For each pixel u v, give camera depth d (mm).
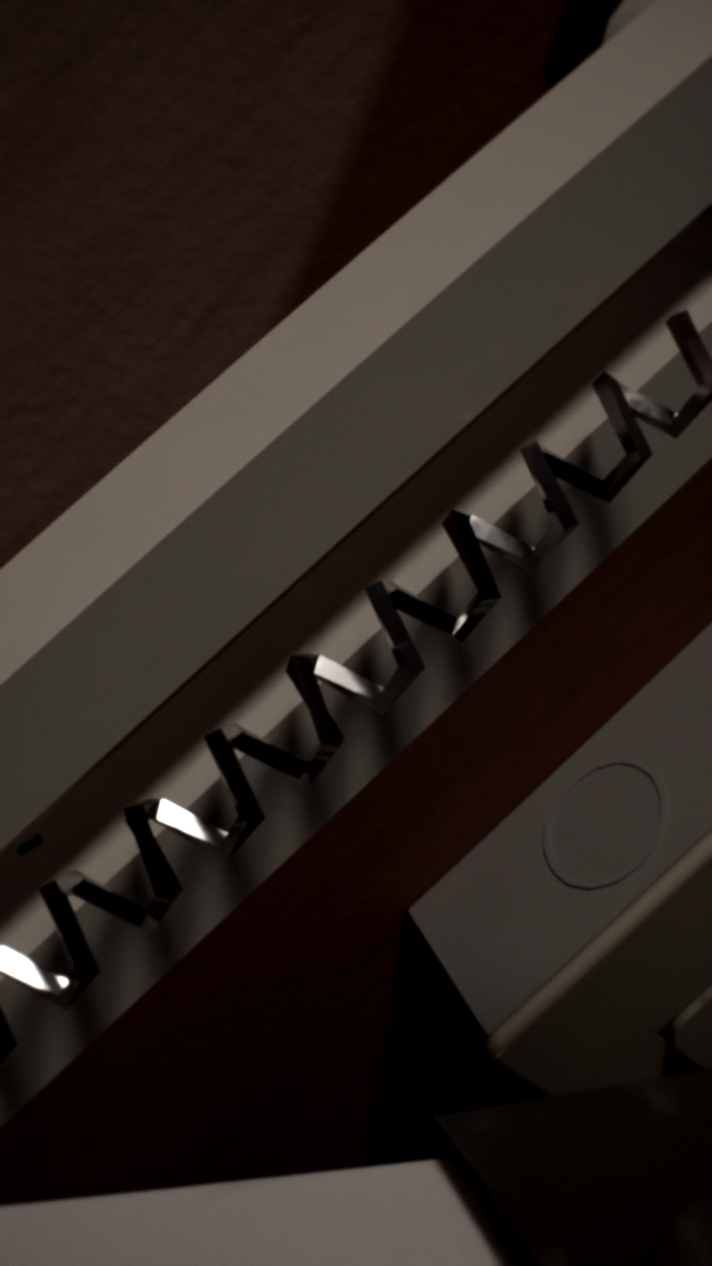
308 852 384
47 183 301
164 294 317
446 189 213
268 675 215
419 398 206
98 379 320
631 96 211
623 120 209
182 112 302
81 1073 392
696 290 226
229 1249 59
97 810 212
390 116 315
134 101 299
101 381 320
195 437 204
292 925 392
